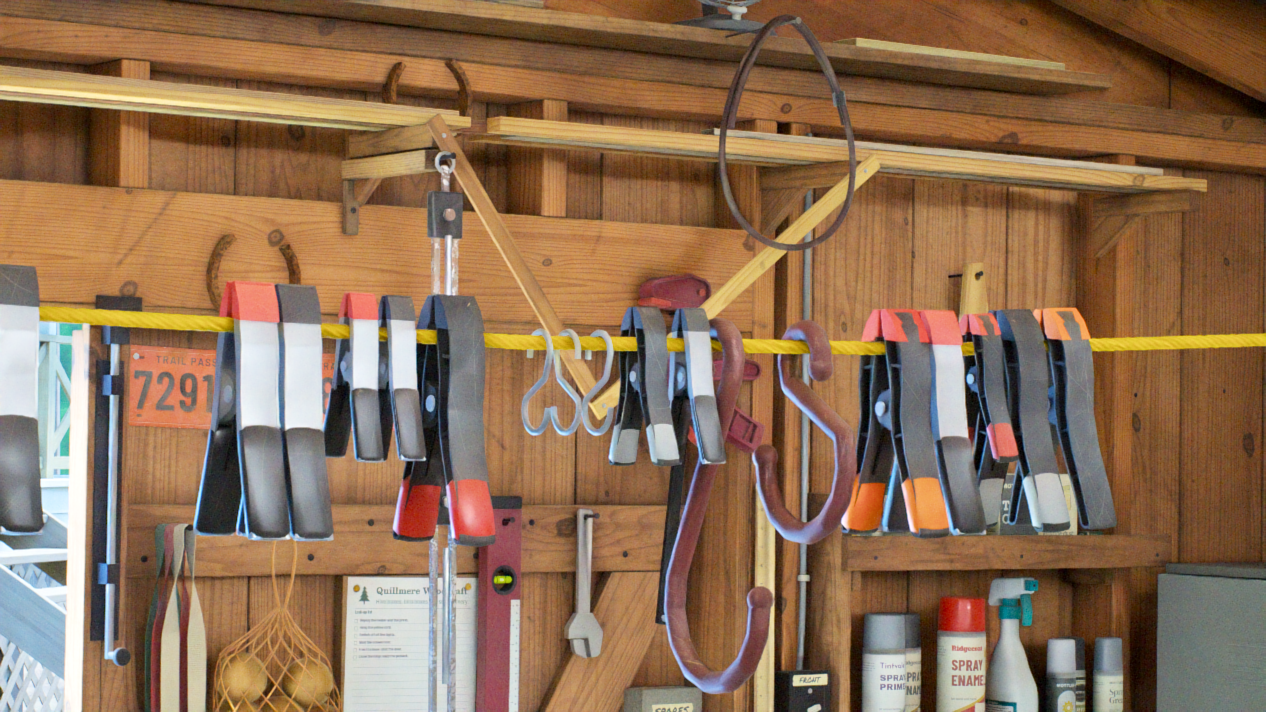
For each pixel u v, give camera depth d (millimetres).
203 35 3658
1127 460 4547
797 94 4187
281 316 1790
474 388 1843
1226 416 4799
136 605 3728
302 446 1779
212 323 1776
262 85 3803
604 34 3875
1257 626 4300
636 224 4026
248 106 3476
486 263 3888
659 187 4159
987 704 4401
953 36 4475
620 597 4127
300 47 3734
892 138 4376
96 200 3571
